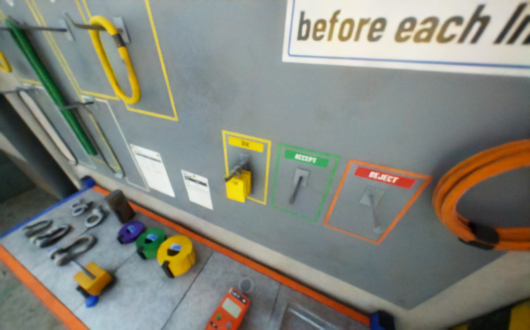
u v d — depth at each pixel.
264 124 0.363
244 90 0.341
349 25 0.230
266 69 0.304
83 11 0.404
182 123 0.464
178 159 0.560
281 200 0.462
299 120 0.327
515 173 0.240
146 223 0.873
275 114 0.341
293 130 0.343
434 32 0.204
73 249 0.763
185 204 0.709
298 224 0.484
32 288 0.644
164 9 0.323
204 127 0.438
